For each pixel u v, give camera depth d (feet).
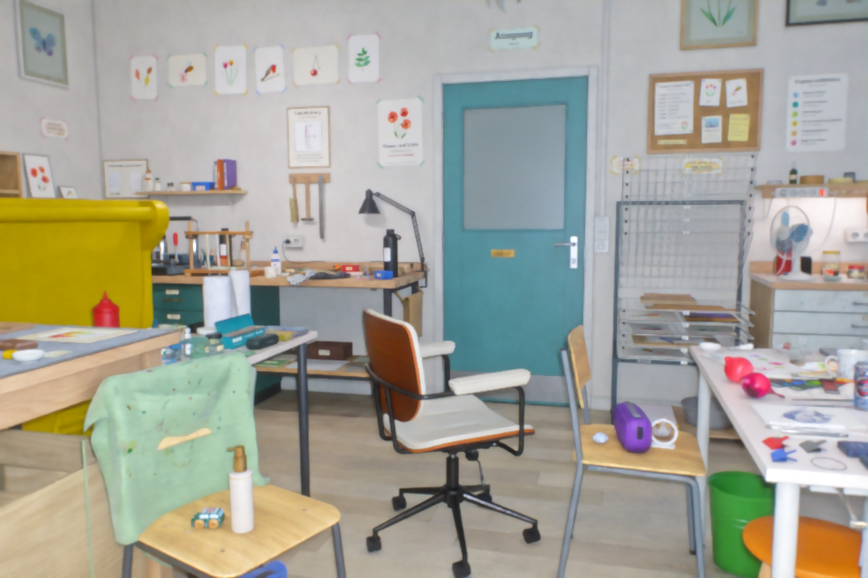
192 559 4.959
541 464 10.898
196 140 15.645
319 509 5.801
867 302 10.836
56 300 9.627
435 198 14.313
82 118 15.750
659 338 12.331
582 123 13.448
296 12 14.691
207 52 15.331
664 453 7.105
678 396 13.541
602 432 7.806
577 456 6.938
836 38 12.162
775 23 12.382
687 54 12.814
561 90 13.480
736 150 12.739
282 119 15.047
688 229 12.648
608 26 13.115
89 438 6.227
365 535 8.494
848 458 4.321
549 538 8.392
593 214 13.529
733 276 12.539
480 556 7.954
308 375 13.339
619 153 13.320
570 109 13.476
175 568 7.712
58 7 14.985
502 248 14.127
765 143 12.642
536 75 13.514
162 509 5.692
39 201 9.333
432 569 7.667
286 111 15.002
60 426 9.709
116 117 16.118
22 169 14.170
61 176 15.186
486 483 10.134
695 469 6.705
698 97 12.820
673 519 8.897
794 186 11.950
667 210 13.210
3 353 4.945
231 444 6.243
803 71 12.353
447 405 8.787
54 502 5.173
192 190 15.814
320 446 11.809
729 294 13.090
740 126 12.684
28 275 9.294
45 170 14.675
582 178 13.563
